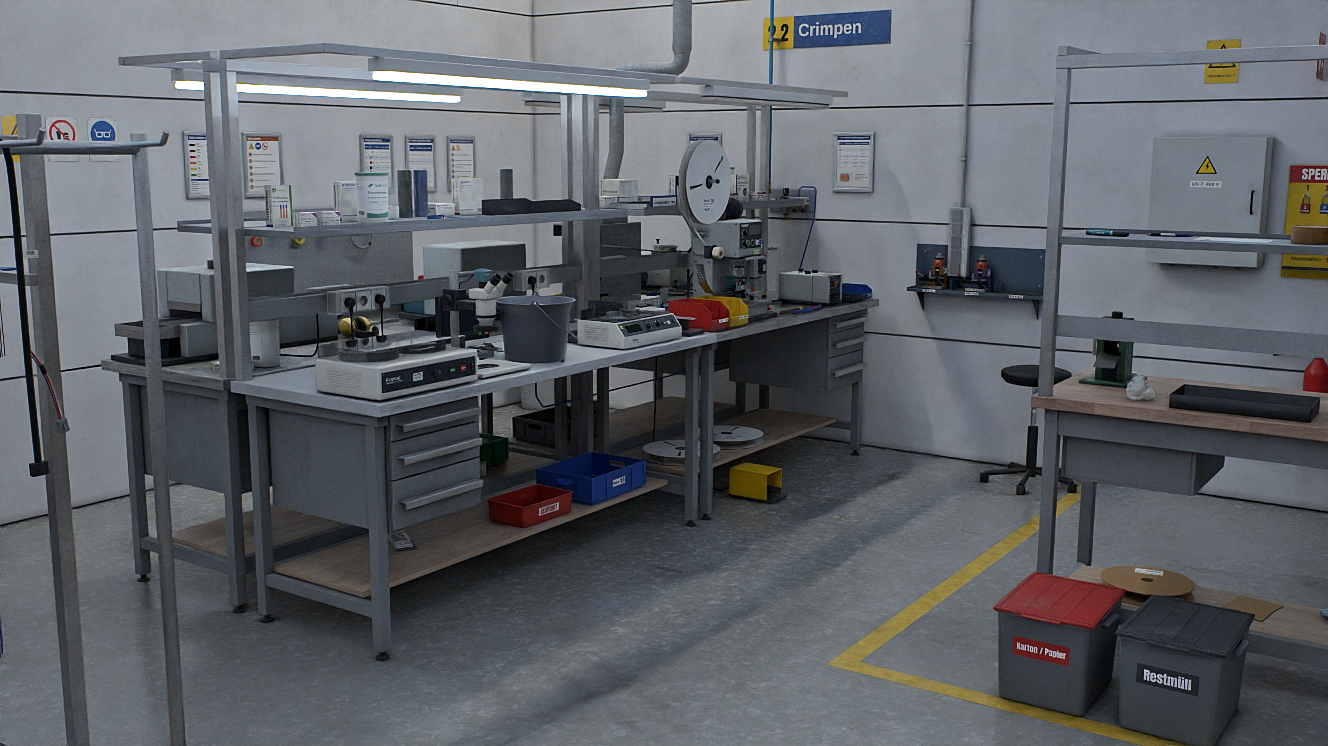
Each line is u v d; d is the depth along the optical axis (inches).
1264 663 164.71
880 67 272.86
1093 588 158.04
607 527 223.85
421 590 191.28
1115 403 158.51
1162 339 154.43
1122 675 144.76
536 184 332.21
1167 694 142.01
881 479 257.55
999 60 257.91
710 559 206.33
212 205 170.62
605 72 200.15
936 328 273.68
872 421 285.53
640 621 178.86
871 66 274.01
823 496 244.60
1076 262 254.57
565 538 217.37
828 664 163.91
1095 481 163.97
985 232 264.51
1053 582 160.21
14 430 223.75
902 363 279.38
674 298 272.58
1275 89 229.82
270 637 172.53
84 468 235.46
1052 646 148.85
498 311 230.74
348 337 213.35
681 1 251.47
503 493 216.41
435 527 196.61
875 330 282.03
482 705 151.46
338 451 166.65
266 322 181.95
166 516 109.33
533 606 184.66
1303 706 151.88
